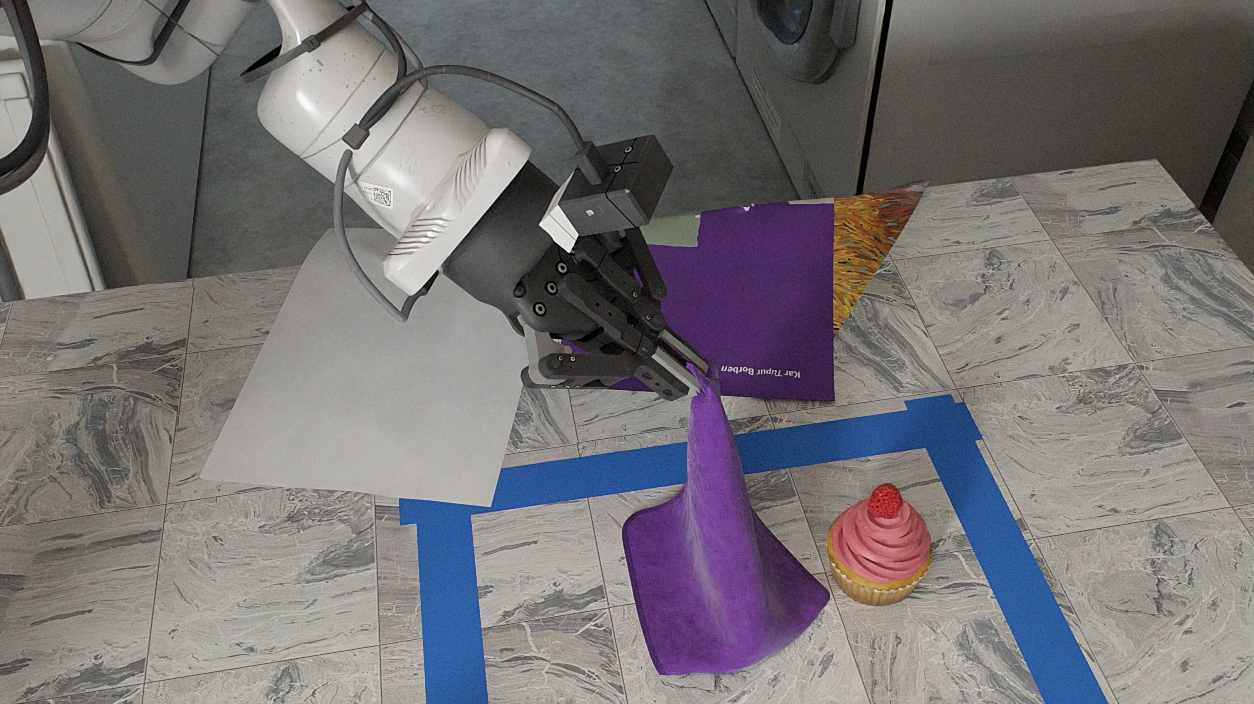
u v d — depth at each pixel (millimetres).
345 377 888
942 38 1671
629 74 2465
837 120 1854
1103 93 1799
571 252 632
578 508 800
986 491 805
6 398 879
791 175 2160
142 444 846
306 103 551
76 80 1542
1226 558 765
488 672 714
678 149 2276
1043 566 762
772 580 738
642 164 551
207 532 790
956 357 896
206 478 821
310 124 556
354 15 557
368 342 912
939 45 1678
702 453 675
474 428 850
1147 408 857
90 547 783
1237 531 779
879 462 825
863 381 879
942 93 1740
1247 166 1346
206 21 538
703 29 2588
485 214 582
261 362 901
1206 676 706
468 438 843
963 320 924
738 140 2294
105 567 772
